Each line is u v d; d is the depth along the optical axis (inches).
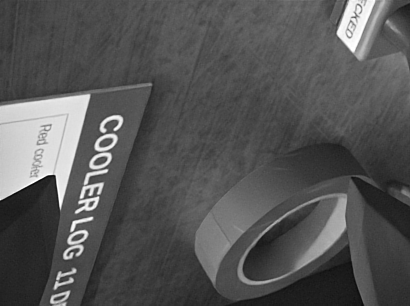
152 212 16.09
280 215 16.83
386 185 20.67
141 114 13.35
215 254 17.16
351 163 17.54
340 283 26.03
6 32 10.71
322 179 16.67
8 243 5.05
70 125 12.65
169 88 13.36
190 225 17.30
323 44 14.67
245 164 16.52
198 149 15.20
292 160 16.91
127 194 15.13
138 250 16.97
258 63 14.10
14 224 5.12
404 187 19.54
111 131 13.29
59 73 11.79
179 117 14.12
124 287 17.91
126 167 14.45
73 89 12.20
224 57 13.48
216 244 17.11
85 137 13.06
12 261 5.15
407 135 19.39
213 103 14.32
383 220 5.24
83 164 13.58
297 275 19.88
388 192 20.90
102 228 15.41
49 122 12.34
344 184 17.27
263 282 19.12
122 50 12.10
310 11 13.73
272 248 19.87
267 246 19.89
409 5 12.83
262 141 16.17
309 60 14.83
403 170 20.85
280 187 16.57
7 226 5.00
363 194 5.73
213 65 13.49
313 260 19.67
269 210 16.41
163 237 17.09
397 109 18.10
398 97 17.69
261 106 15.18
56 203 6.19
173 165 15.18
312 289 25.55
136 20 11.77
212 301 21.00
